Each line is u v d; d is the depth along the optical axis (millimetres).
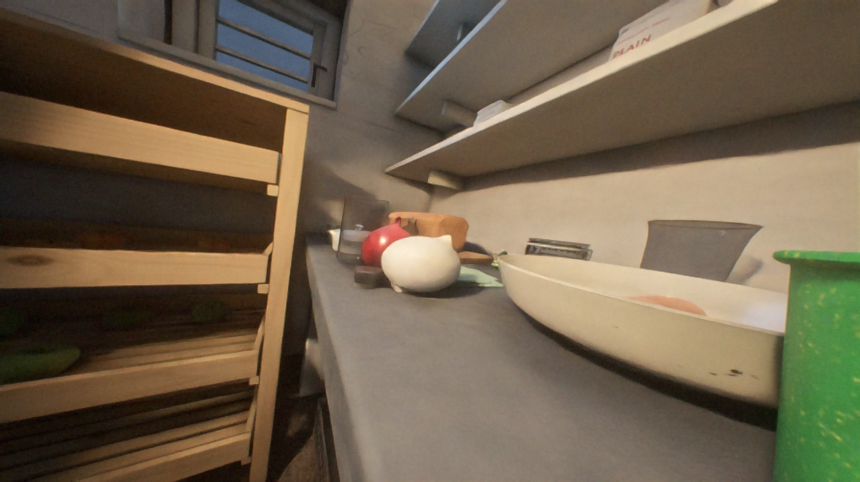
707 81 251
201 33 793
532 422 93
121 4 555
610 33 449
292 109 409
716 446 92
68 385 356
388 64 853
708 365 91
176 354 513
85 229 581
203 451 470
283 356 926
